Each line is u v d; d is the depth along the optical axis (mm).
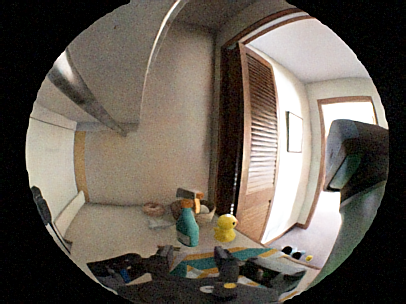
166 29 297
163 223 432
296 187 1372
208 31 766
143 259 70
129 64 130
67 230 174
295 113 1297
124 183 602
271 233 1224
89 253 148
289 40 707
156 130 674
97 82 153
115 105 304
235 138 728
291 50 868
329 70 879
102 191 539
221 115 736
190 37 704
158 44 396
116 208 529
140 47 98
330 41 336
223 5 406
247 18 434
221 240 379
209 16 584
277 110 795
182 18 599
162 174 697
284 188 1226
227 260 78
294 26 448
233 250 330
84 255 121
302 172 1424
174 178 727
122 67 132
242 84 616
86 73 110
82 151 482
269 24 365
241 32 520
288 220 1398
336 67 720
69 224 216
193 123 764
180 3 145
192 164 772
